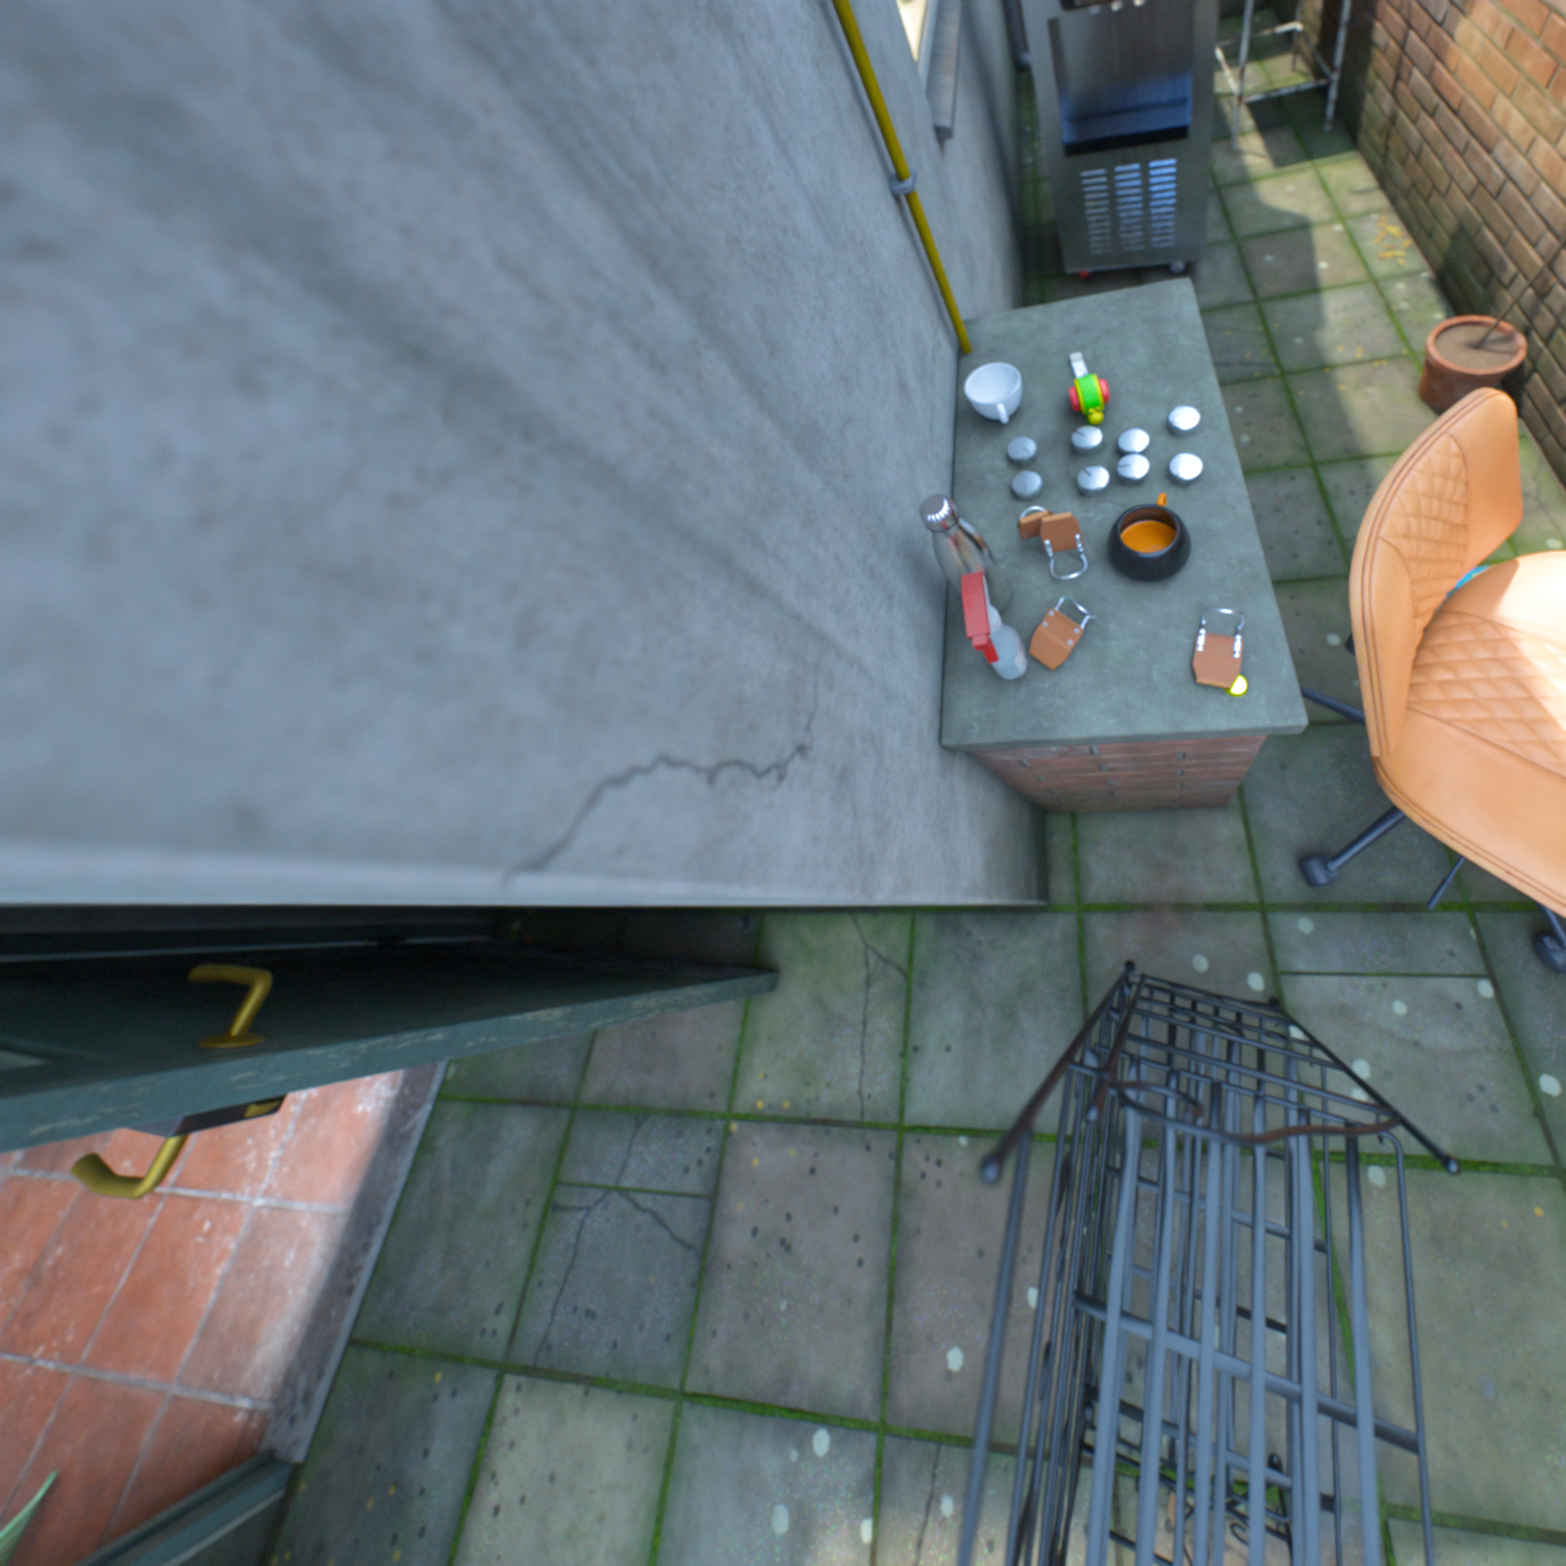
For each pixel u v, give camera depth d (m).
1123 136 1.971
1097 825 1.516
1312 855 1.360
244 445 0.203
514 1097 1.488
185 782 0.182
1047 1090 0.424
